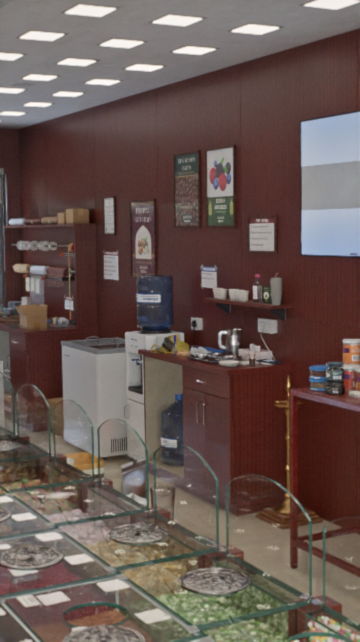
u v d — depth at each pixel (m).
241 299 6.290
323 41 5.579
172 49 5.859
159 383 6.968
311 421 5.888
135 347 7.077
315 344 5.810
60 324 8.719
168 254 7.421
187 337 7.224
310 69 5.704
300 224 5.872
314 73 5.672
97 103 8.314
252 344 6.303
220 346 6.479
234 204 6.511
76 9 4.741
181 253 7.236
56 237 9.432
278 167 6.053
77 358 7.605
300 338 5.943
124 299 8.169
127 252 8.067
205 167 6.821
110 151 8.259
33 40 5.518
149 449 6.969
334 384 4.729
